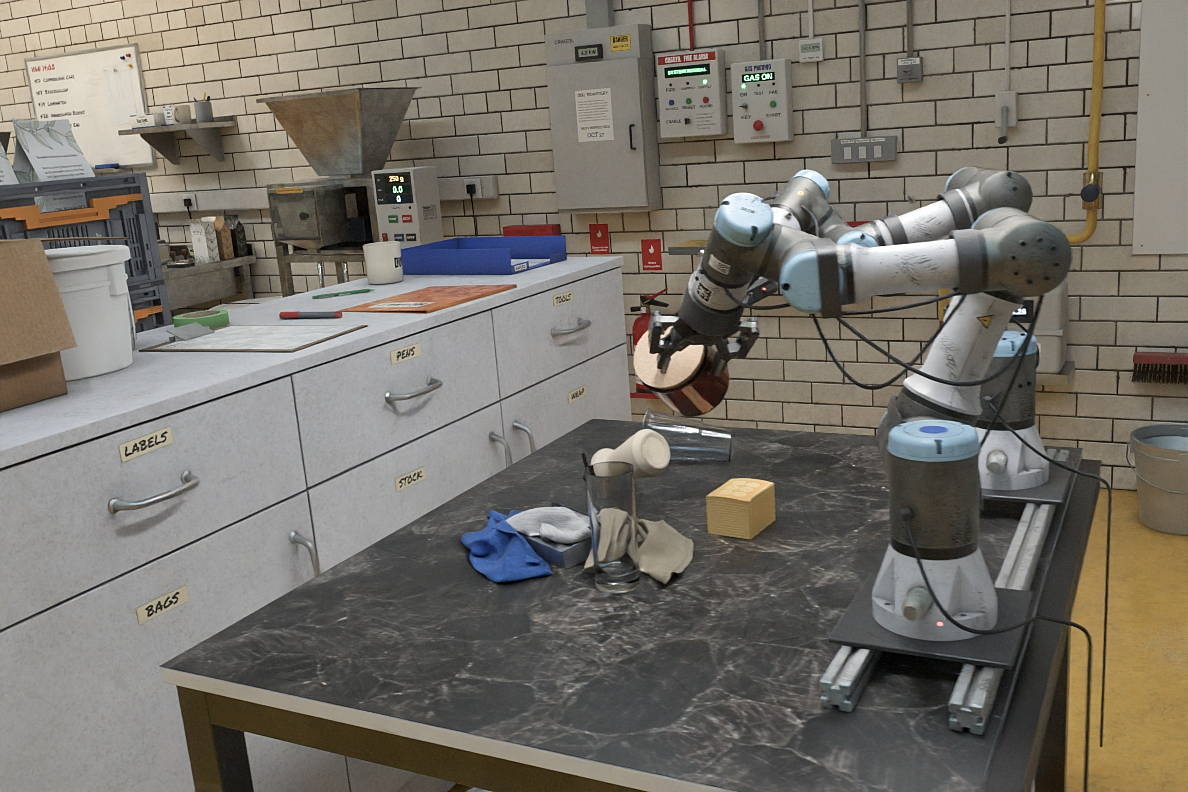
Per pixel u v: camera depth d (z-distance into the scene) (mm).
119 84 5850
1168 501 3597
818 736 1059
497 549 1547
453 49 4891
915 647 1139
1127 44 3704
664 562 1487
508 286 2421
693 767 1025
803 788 981
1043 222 1095
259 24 5349
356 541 1994
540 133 4794
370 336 1994
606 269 2777
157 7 5619
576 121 4551
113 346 1825
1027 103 3887
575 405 2680
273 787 1838
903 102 4076
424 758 1162
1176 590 3228
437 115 5011
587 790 1073
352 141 4677
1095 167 3707
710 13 4326
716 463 1905
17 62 6188
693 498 1741
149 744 1611
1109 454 4044
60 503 1466
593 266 2717
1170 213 3755
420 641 1322
